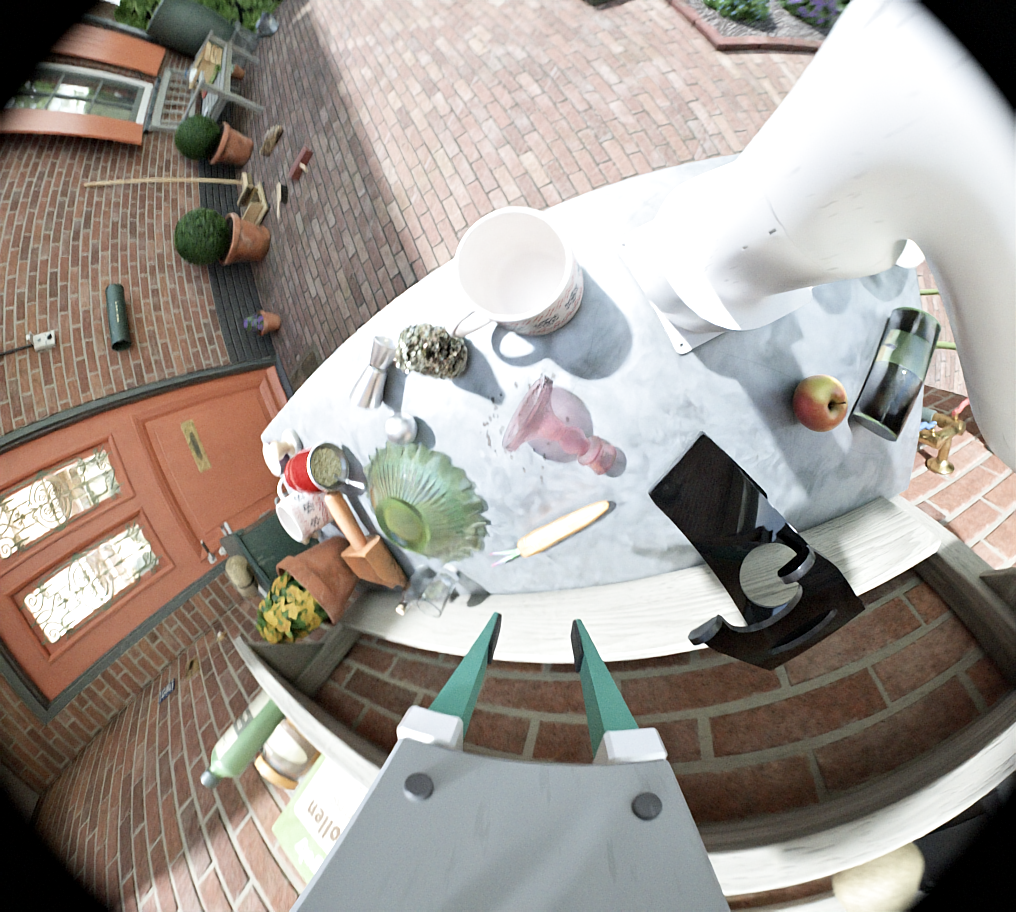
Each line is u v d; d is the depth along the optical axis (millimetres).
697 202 112
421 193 890
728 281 112
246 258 1103
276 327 1394
